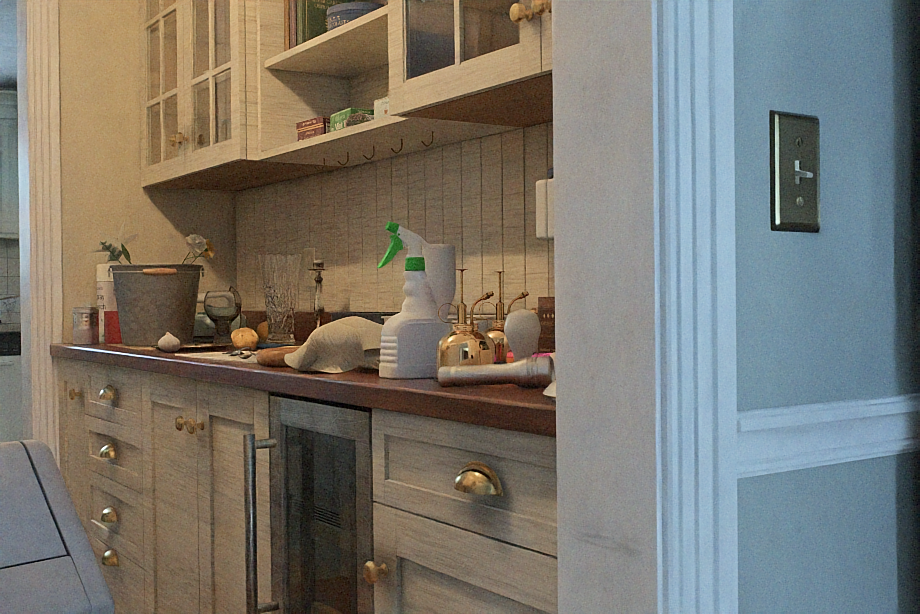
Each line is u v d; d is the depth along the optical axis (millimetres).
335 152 2684
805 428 1099
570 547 1105
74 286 3369
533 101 2007
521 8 1743
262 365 2079
